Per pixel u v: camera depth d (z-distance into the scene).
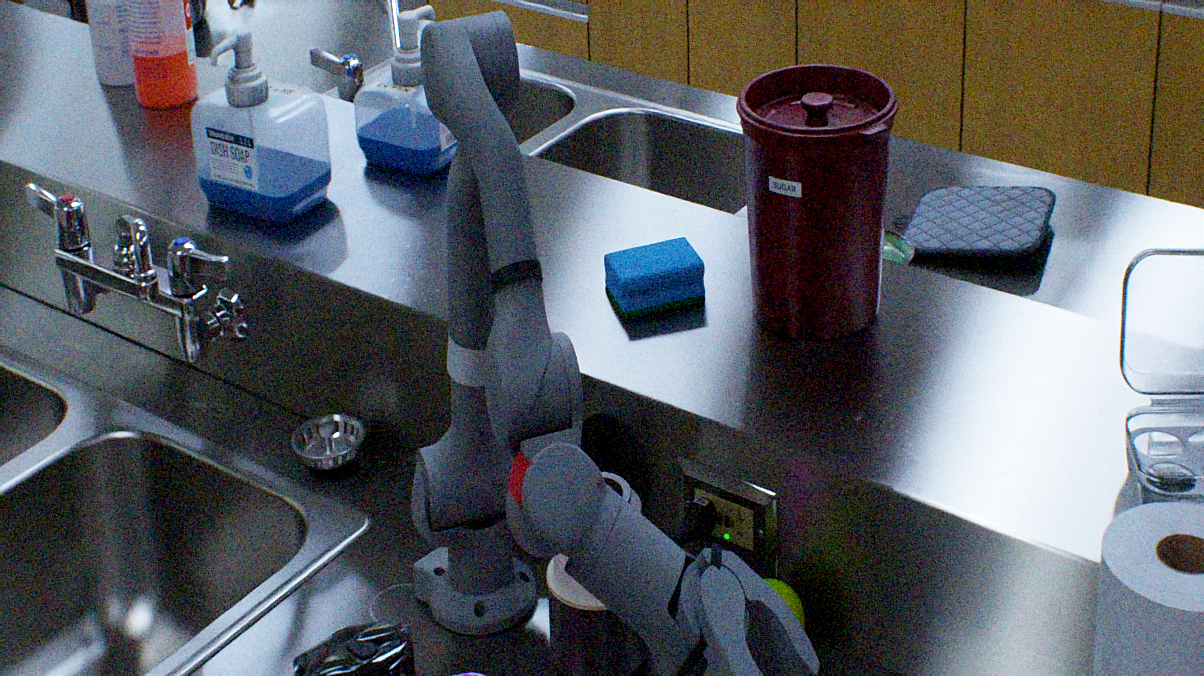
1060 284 2.243
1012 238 2.289
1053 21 3.760
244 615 1.754
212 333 2.059
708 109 2.770
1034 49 3.803
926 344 1.790
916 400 1.703
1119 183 3.772
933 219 2.376
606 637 1.620
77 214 2.117
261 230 2.084
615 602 1.436
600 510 1.426
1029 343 1.782
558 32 4.594
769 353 1.790
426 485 1.683
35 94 2.475
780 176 1.752
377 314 1.939
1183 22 3.594
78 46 2.628
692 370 1.770
